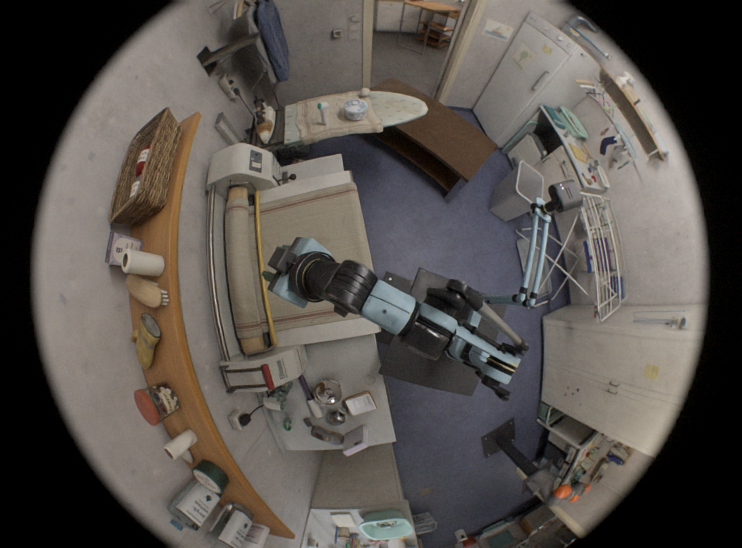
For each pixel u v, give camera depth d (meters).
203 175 0.662
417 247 1.742
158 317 0.290
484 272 1.744
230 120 0.831
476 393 1.654
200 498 0.166
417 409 1.632
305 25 0.679
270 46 0.577
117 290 0.250
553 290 1.756
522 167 1.383
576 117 0.890
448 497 1.519
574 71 0.438
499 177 1.832
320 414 0.817
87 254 0.147
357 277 0.217
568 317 1.385
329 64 1.154
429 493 1.529
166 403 0.231
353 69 1.259
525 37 0.524
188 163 0.548
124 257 0.202
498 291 1.734
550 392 1.442
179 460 0.240
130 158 0.235
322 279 0.241
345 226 0.817
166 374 0.280
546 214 0.436
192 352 0.506
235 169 0.635
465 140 1.375
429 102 1.402
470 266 1.744
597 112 0.620
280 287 0.276
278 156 1.766
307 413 0.852
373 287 0.229
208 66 0.452
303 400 0.857
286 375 0.666
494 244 1.768
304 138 0.895
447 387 0.770
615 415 0.516
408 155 1.640
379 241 1.737
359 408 0.837
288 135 0.896
